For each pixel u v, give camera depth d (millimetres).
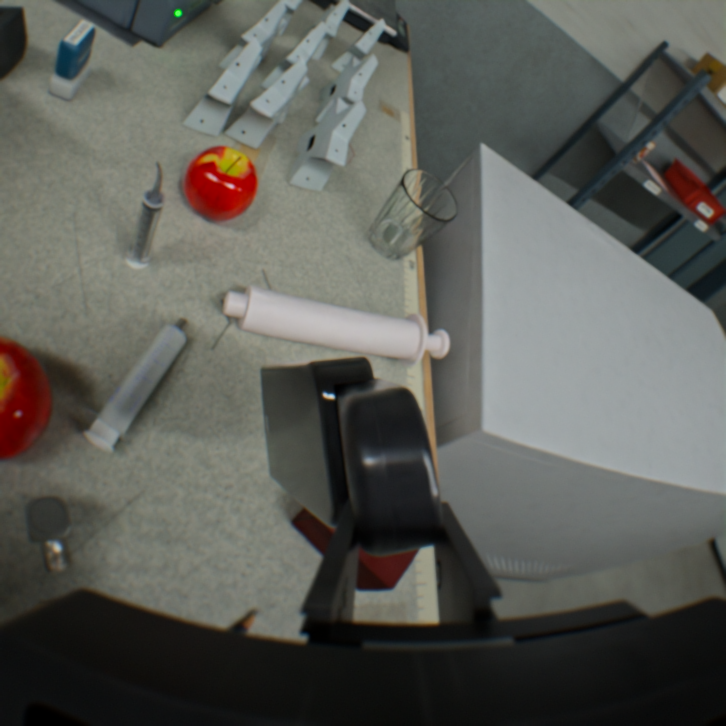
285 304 334
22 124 307
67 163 320
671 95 1605
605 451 427
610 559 721
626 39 1455
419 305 492
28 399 150
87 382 217
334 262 460
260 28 576
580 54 1480
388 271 502
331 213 516
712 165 1850
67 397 201
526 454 390
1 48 295
